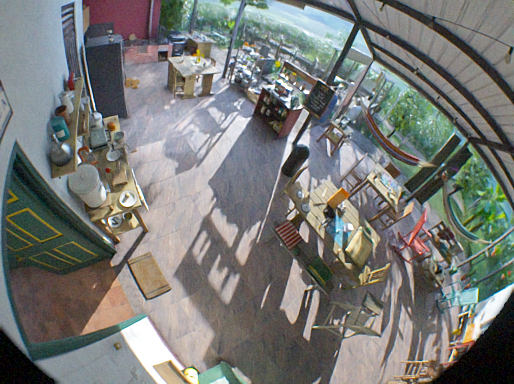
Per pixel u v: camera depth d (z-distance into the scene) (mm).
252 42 11079
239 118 4651
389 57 3237
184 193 2786
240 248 2361
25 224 600
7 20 254
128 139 3216
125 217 1918
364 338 1325
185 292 1712
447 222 3623
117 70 2806
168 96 4587
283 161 3921
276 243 2535
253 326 1534
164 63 6046
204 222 2525
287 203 3146
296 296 1933
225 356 1149
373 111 8652
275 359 1169
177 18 6621
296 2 3364
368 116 4568
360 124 6672
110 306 1222
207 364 1016
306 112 5918
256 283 2013
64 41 1405
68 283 1151
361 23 2398
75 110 1283
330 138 4539
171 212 2487
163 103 4318
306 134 4938
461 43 786
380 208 3545
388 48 2784
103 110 3113
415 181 3748
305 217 2146
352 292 2009
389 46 2651
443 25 884
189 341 1222
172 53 6406
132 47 5016
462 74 1186
